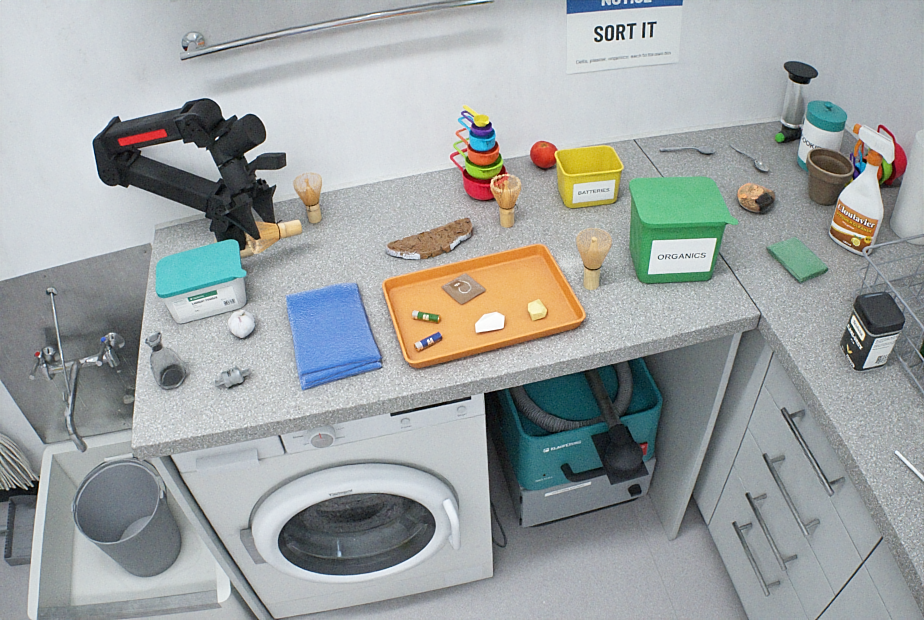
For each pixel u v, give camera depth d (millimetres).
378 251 1488
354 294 1369
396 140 1619
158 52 1347
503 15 1468
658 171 1636
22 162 1414
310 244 1520
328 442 1333
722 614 1767
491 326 1300
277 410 1212
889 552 1016
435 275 1409
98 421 1984
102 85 1358
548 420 1750
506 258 1429
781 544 1409
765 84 1712
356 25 1416
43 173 1447
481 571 1866
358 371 1251
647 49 1585
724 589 1820
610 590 1861
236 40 1308
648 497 2060
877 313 1114
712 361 1503
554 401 1835
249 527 1518
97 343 1796
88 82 1344
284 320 1365
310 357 1262
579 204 1539
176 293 1312
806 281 1346
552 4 1471
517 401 1806
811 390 1160
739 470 1579
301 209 1612
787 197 1541
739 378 1515
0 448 1839
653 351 1291
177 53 1360
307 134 1559
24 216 1502
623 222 1505
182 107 1315
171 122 1301
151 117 1336
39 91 1321
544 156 1616
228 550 1561
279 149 1567
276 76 1451
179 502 1359
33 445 1995
